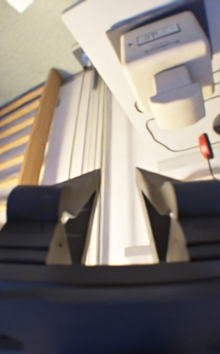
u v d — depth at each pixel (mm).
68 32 1232
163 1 370
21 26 1180
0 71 1449
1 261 58
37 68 1448
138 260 441
